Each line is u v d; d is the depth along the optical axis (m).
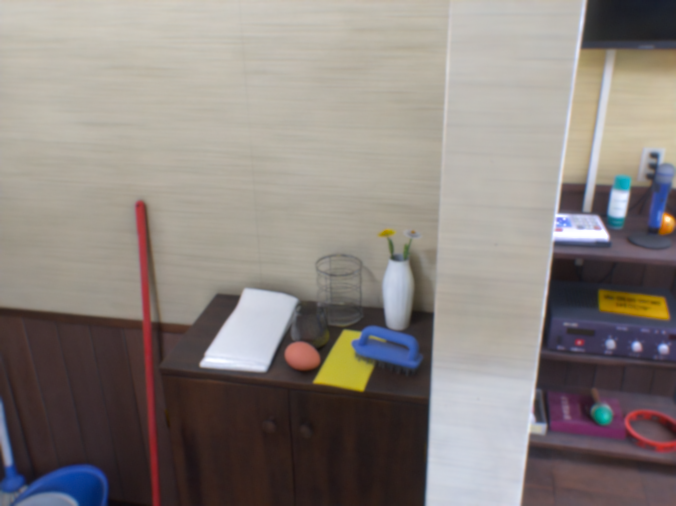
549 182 0.762
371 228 1.602
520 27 0.700
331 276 1.682
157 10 1.491
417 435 1.396
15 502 1.979
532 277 0.815
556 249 2.099
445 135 0.765
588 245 2.104
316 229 1.635
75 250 1.821
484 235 0.805
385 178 1.541
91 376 2.007
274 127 1.547
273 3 1.429
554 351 2.254
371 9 1.391
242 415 1.478
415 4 1.369
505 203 0.783
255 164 1.597
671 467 2.403
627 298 2.299
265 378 1.422
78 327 1.936
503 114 0.741
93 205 1.747
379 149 1.515
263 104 1.529
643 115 2.253
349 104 1.486
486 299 0.841
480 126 0.752
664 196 2.041
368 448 1.439
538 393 2.606
